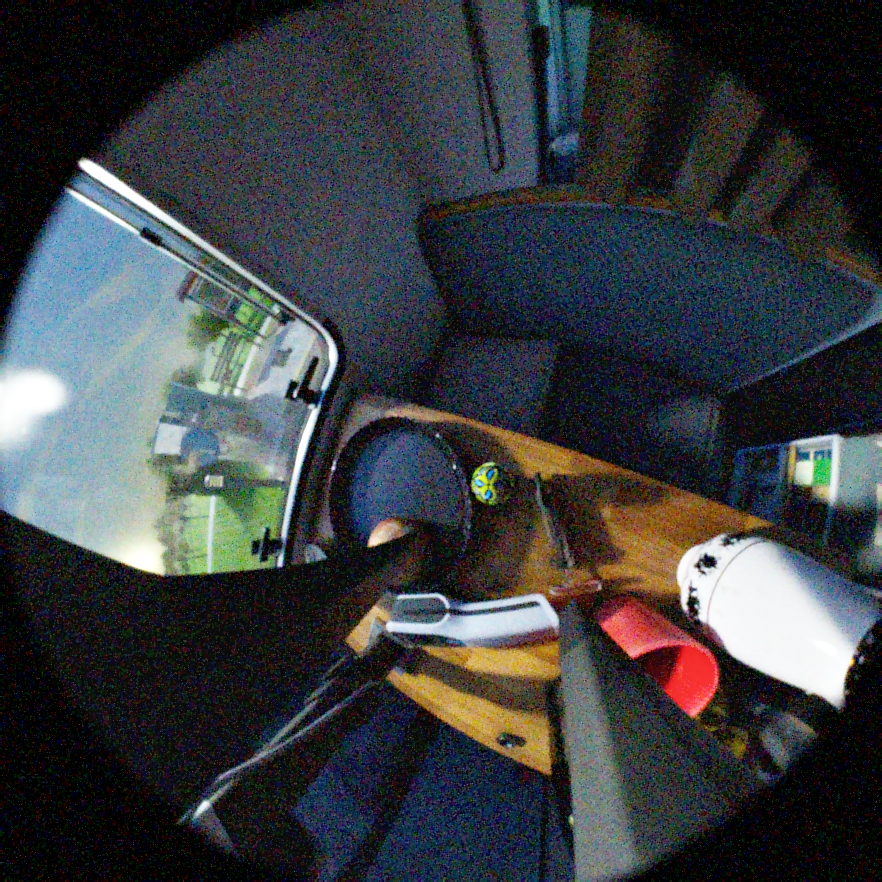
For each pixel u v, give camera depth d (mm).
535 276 329
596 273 260
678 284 190
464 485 233
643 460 339
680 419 310
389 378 461
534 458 225
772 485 359
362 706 125
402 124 140
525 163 176
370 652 205
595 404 394
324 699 110
